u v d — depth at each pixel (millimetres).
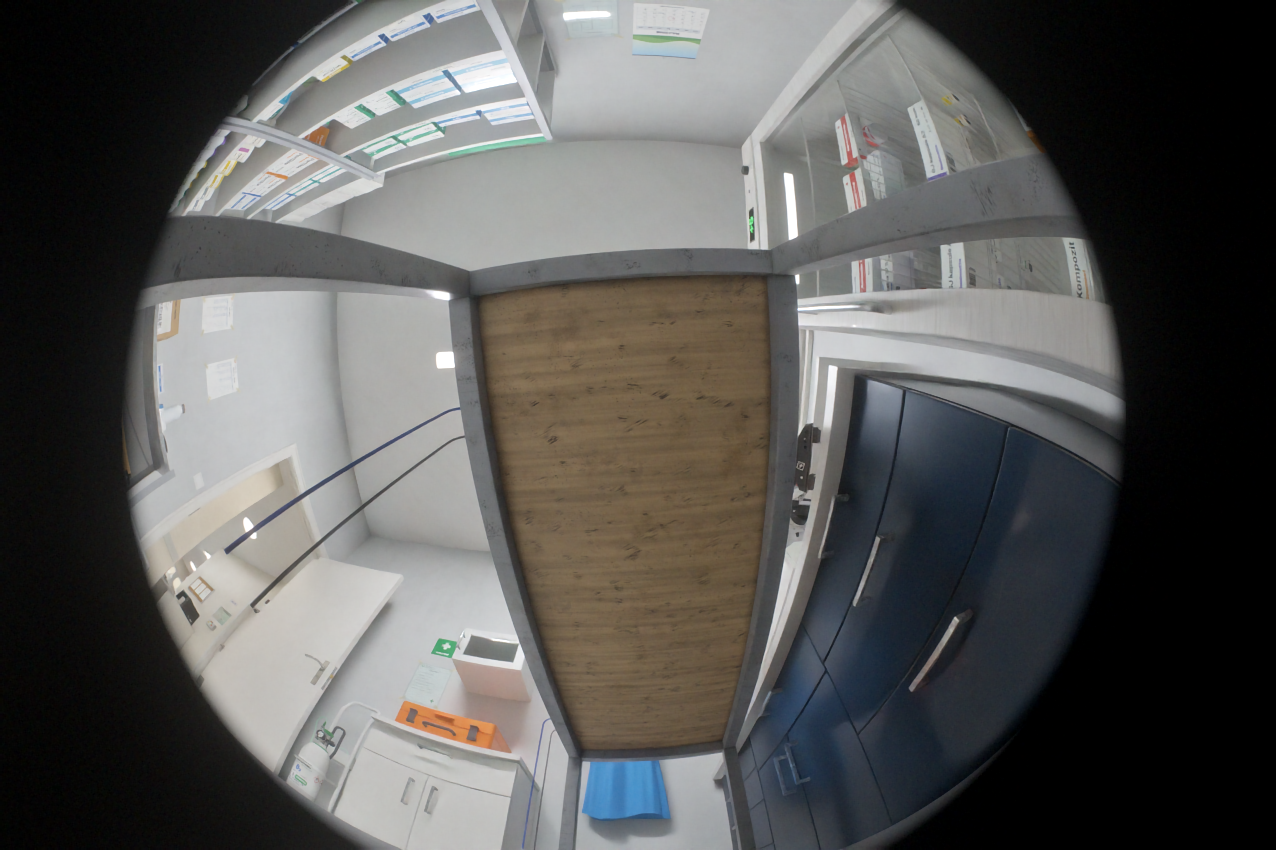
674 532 550
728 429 510
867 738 353
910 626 368
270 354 1663
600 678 640
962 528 308
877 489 519
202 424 1026
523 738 1262
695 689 653
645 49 1058
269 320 1603
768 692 823
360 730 1001
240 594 2520
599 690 652
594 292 466
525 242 2309
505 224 2273
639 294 466
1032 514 187
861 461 574
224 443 1233
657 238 2306
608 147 2130
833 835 237
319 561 2060
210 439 1100
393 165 1308
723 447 516
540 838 689
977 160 231
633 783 990
